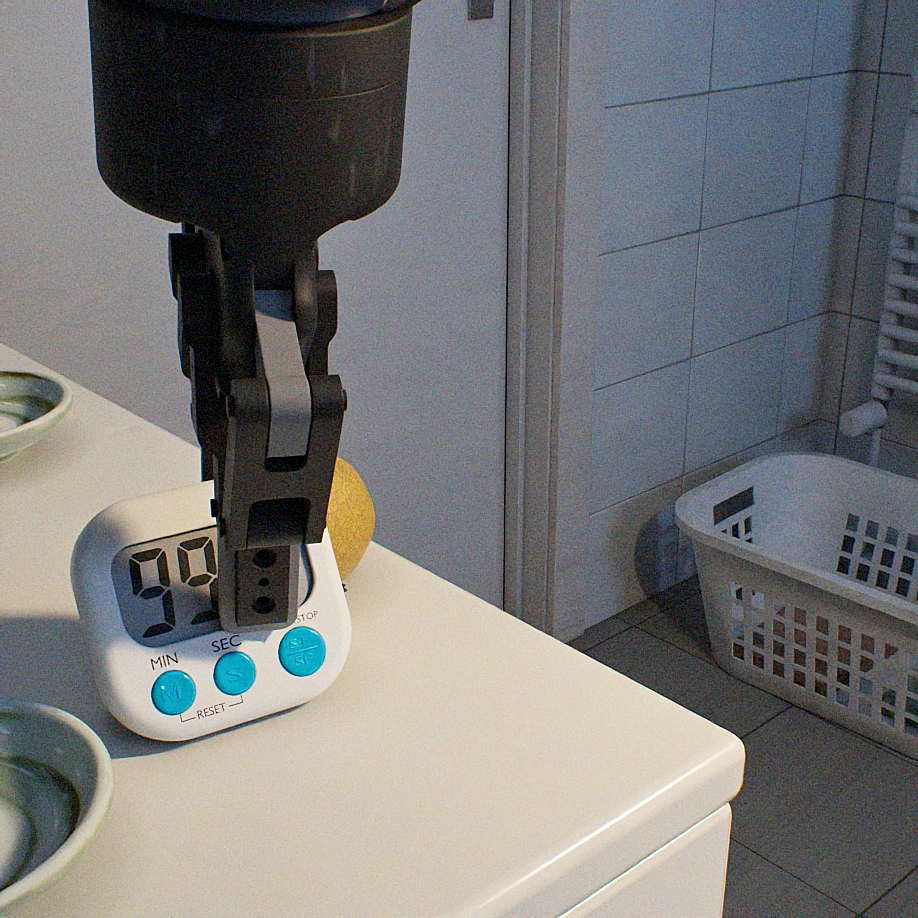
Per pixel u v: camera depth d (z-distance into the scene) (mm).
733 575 1866
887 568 2045
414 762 366
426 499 1887
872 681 1763
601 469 1996
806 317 2250
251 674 377
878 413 2167
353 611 444
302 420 296
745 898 1528
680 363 2050
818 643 2004
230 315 307
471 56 1700
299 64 282
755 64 1954
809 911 1508
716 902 391
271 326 307
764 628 1867
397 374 1778
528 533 1997
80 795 328
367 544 454
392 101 306
